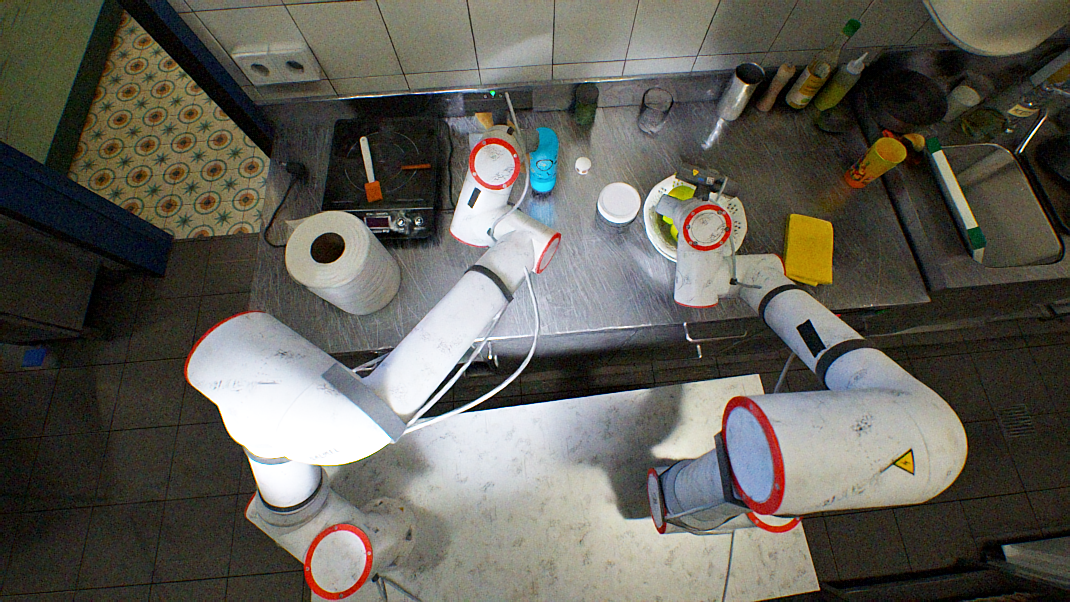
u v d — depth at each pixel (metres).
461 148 1.180
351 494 0.918
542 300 1.035
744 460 0.428
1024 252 1.126
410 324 1.013
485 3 0.922
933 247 1.040
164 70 2.375
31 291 1.551
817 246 1.069
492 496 0.919
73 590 1.549
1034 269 1.022
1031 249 1.110
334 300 0.909
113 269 1.955
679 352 1.519
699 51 1.094
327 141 1.185
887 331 1.636
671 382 1.818
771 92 1.173
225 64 1.002
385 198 1.055
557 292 1.042
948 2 0.871
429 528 0.897
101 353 1.842
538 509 0.911
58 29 2.145
